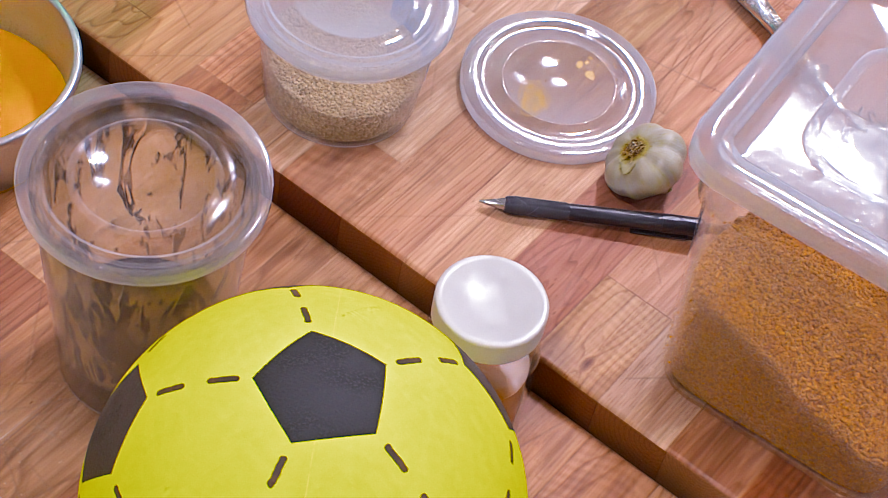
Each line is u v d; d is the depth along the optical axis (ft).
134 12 3.663
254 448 2.419
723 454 3.198
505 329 2.980
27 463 3.075
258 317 2.570
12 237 3.360
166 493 2.441
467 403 2.567
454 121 3.599
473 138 3.578
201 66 3.598
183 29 3.653
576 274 3.402
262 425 2.431
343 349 2.513
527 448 3.228
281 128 3.526
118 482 2.503
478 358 2.980
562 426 3.267
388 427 2.457
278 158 3.478
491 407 2.623
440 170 3.515
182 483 2.433
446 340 2.676
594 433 3.296
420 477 2.453
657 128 3.505
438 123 3.590
